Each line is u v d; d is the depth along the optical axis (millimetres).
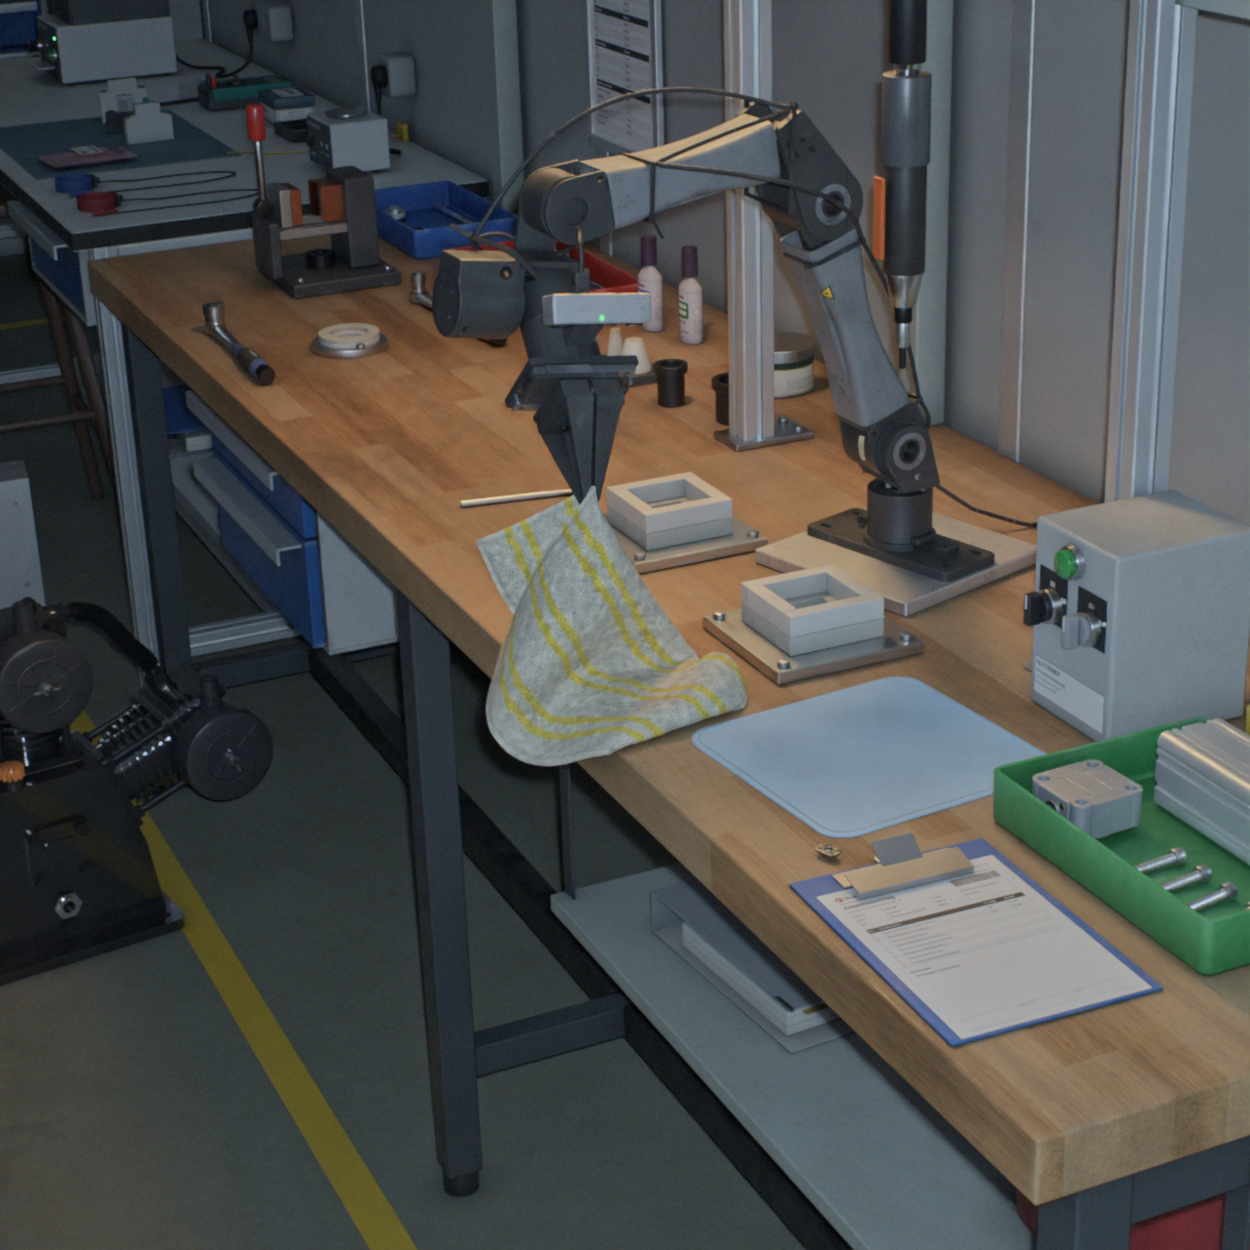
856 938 1699
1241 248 2237
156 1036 3242
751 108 2162
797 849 1830
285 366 3067
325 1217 2862
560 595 2051
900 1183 2197
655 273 3137
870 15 2767
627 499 2419
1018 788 1816
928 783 1921
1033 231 2545
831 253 2182
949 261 2711
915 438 2282
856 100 2832
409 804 3856
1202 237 2286
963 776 1931
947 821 1865
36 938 3430
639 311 2014
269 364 3078
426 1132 3017
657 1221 2836
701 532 2410
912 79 1997
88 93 4819
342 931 3488
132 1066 3176
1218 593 1960
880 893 1754
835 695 2082
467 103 4005
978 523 2467
